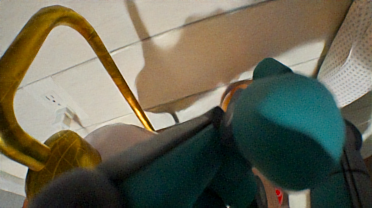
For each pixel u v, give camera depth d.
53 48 0.252
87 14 0.228
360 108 0.561
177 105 0.394
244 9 0.261
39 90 0.299
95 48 0.144
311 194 0.056
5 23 0.214
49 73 0.281
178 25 0.263
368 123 0.672
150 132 0.160
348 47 0.269
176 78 0.338
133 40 0.268
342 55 0.283
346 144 0.055
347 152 0.053
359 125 0.668
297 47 0.326
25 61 0.074
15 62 0.070
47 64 0.269
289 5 0.263
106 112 0.374
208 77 0.349
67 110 0.334
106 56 0.154
